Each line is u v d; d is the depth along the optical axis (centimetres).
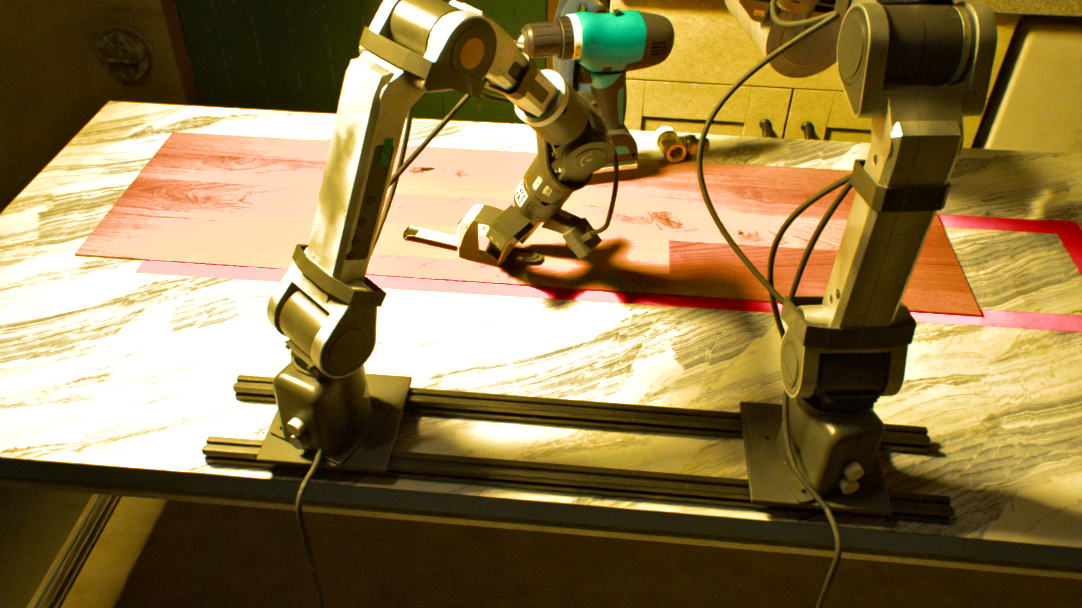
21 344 104.7
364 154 75.6
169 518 173.9
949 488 89.7
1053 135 159.9
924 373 102.1
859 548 90.3
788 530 87.2
